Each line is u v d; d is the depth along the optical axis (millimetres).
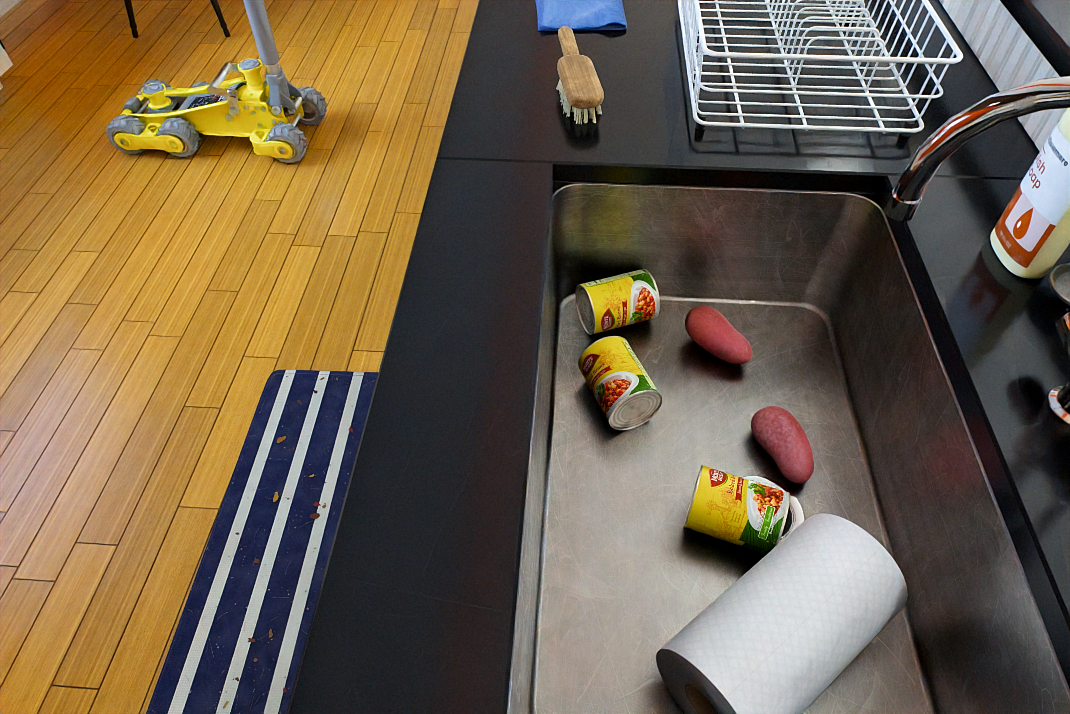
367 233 2280
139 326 2026
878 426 910
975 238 862
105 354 1959
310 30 3174
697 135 1008
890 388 887
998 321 775
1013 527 641
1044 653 591
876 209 959
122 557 1578
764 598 696
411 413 701
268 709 1370
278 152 2469
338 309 2064
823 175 955
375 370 1916
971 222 882
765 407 942
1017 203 802
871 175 950
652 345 1064
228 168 2511
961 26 1189
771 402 995
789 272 1077
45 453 1754
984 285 810
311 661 550
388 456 669
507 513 630
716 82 1100
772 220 1013
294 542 1591
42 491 1686
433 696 534
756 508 807
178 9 3317
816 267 1066
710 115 1041
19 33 3174
